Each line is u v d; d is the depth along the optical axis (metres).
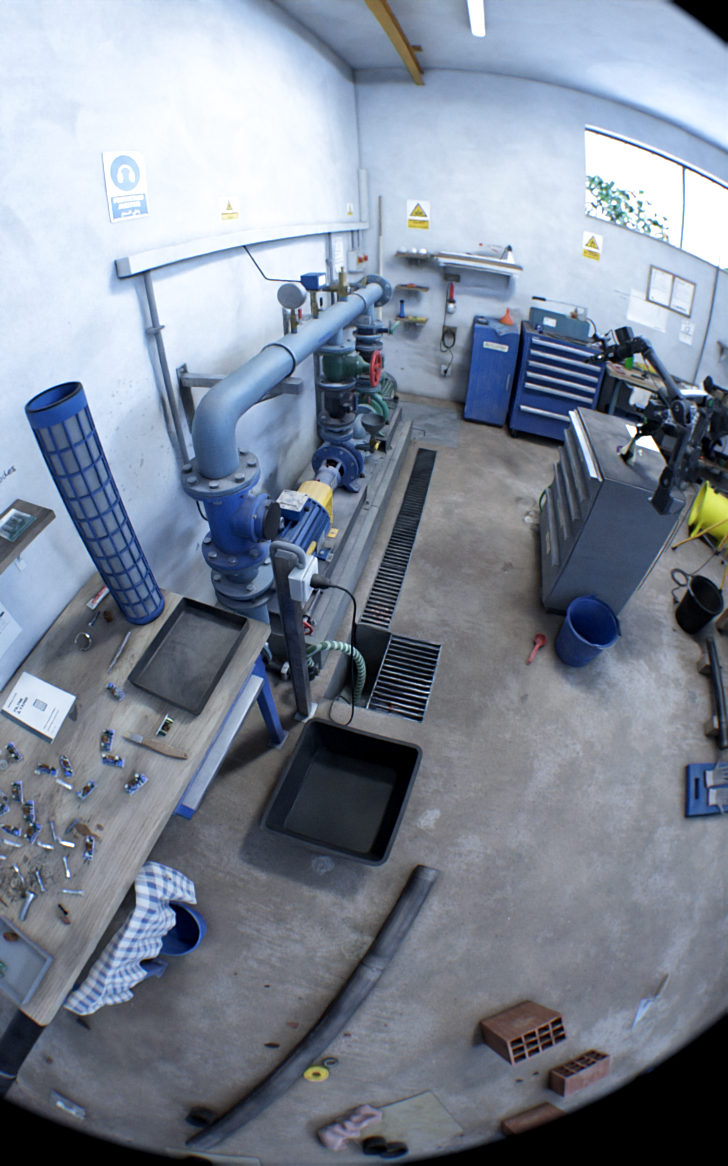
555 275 2.573
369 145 2.375
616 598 1.679
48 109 0.493
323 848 1.076
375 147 2.374
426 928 0.933
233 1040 0.567
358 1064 0.459
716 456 2.419
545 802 1.234
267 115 1.292
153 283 1.160
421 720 1.713
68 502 0.794
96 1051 0.388
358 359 1.792
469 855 1.137
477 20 0.724
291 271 2.027
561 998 0.509
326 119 1.798
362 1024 0.625
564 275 2.534
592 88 1.107
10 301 0.720
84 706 0.889
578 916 0.800
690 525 2.303
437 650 1.870
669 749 1.222
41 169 0.601
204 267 1.368
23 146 0.512
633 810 1.075
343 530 2.076
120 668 0.976
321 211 2.155
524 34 0.751
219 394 1.023
